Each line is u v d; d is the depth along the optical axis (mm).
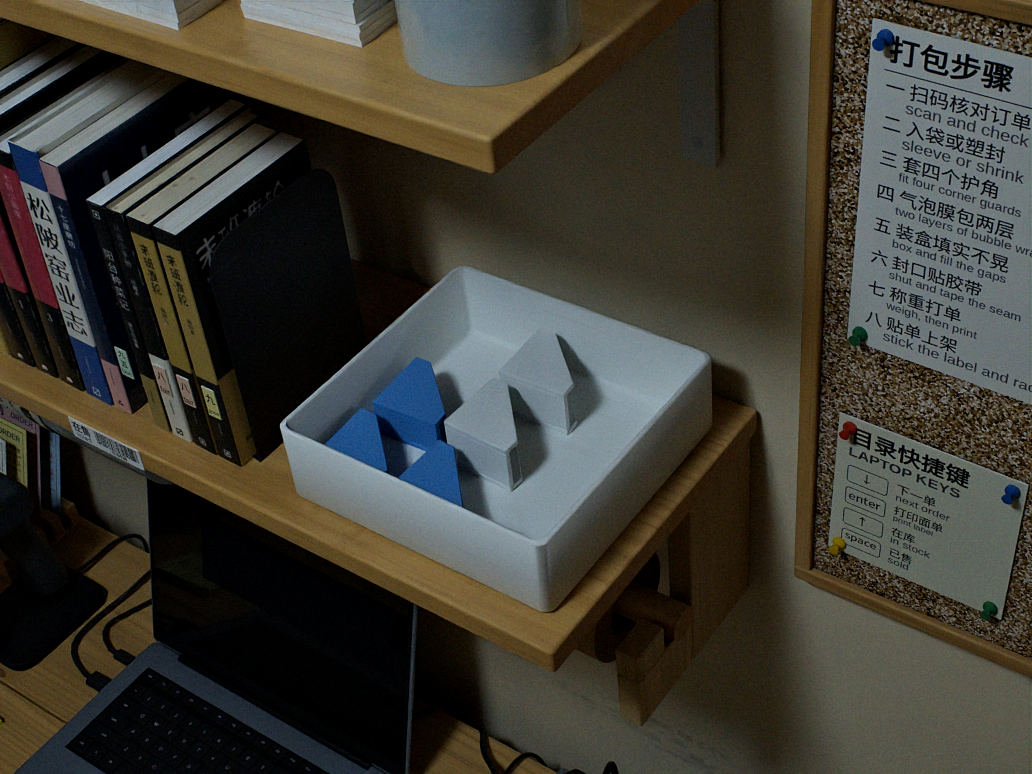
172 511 1481
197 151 997
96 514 1806
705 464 1006
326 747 1459
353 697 1418
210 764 1456
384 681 1385
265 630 1461
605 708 1387
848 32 819
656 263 1021
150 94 1013
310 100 738
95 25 806
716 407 1044
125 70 1033
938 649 1079
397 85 723
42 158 967
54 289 1054
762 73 881
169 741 1480
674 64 915
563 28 715
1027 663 1012
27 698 1558
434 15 698
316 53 753
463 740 1466
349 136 1131
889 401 955
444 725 1480
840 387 972
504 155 695
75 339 1078
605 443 1023
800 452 1021
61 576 1617
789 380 1011
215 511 1443
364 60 743
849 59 828
